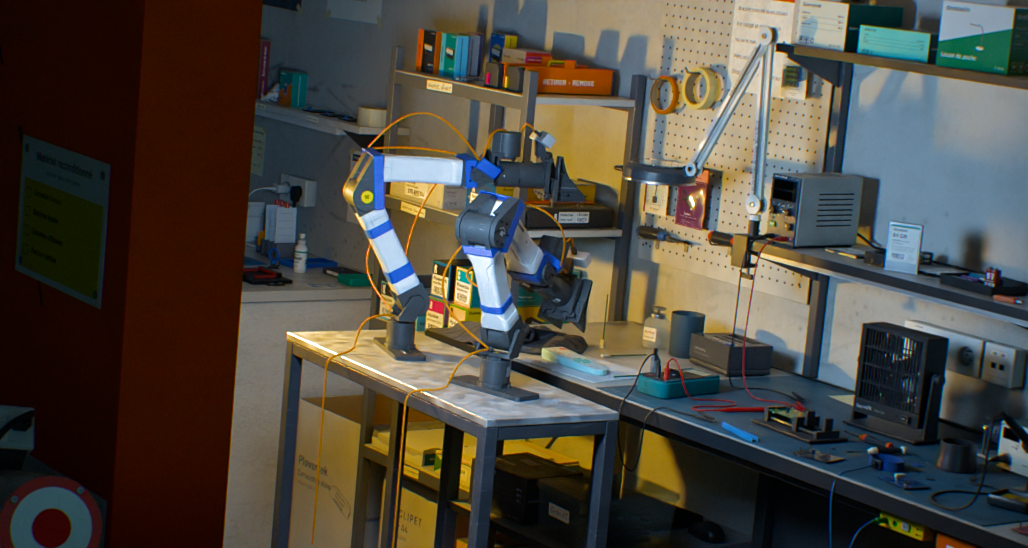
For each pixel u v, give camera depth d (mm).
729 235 5268
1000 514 4020
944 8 4515
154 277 2104
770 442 4420
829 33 4794
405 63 6437
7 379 2308
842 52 4738
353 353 4941
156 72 2066
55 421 2219
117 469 2118
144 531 2147
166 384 2132
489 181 4962
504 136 4971
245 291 6119
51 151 2203
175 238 2109
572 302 4872
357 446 6031
